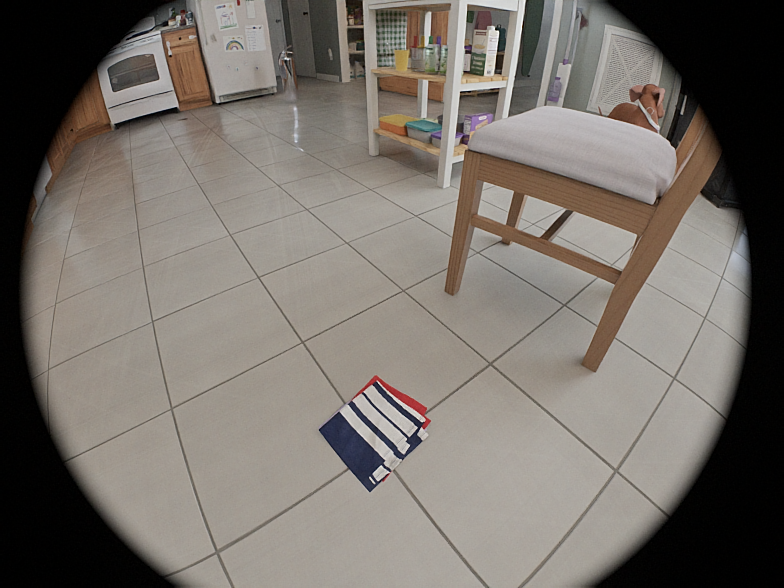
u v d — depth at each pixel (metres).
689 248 1.126
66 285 1.005
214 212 1.369
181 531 0.484
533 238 0.685
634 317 0.855
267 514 0.517
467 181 0.709
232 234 1.225
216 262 1.083
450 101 1.242
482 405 0.675
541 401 0.676
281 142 2.135
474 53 1.307
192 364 0.760
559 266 1.039
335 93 3.632
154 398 0.685
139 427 0.629
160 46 2.780
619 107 1.501
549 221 1.265
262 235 1.211
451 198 1.425
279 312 0.895
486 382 0.718
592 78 1.958
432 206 1.368
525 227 1.230
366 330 0.840
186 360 0.769
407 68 1.554
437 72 1.327
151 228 1.285
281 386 0.716
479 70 1.325
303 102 3.255
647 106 1.254
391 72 1.441
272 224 1.274
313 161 1.820
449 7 1.417
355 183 1.566
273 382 0.724
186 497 0.530
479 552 0.470
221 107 3.346
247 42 3.196
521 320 0.859
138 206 1.463
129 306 0.920
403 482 0.562
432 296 0.937
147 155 2.120
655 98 1.236
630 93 1.346
